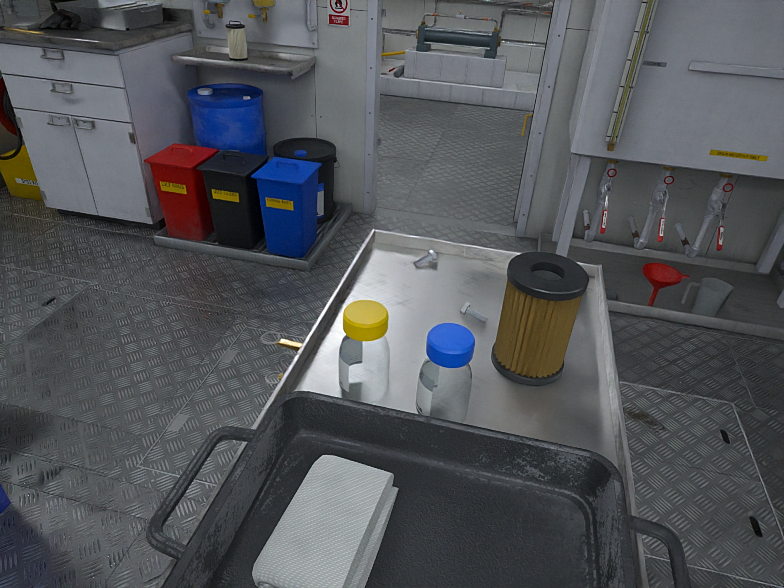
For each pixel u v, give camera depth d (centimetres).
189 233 272.3
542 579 37.6
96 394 189.9
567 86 257.2
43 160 274.9
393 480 43.7
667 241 285.5
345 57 273.8
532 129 285.9
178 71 279.2
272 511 40.9
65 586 136.0
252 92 285.4
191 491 159.9
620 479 40.3
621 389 204.9
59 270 252.9
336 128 294.8
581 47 247.3
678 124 211.7
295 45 275.1
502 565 38.3
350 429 46.1
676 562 35.4
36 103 258.0
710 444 184.6
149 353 208.7
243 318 229.6
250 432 42.6
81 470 164.2
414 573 37.5
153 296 239.5
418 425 44.3
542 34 557.8
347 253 278.6
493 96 516.4
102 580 137.6
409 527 40.3
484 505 42.2
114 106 249.1
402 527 40.3
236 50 269.8
